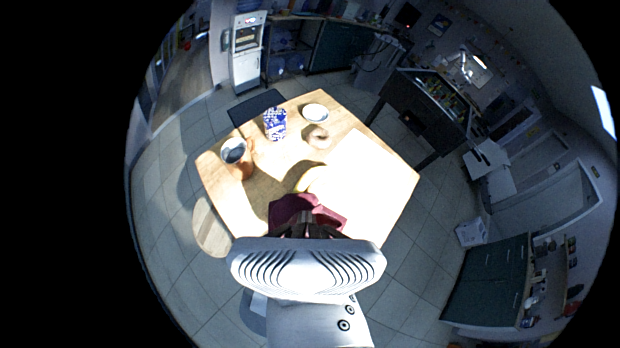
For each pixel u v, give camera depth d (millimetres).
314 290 62
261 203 333
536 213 1538
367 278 72
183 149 628
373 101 2073
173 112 554
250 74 1049
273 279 51
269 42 862
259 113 1187
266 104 1265
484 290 883
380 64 1749
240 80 995
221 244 380
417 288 1117
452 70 2876
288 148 436
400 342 771
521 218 1806
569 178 868
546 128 1704
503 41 1578
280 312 52
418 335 853
